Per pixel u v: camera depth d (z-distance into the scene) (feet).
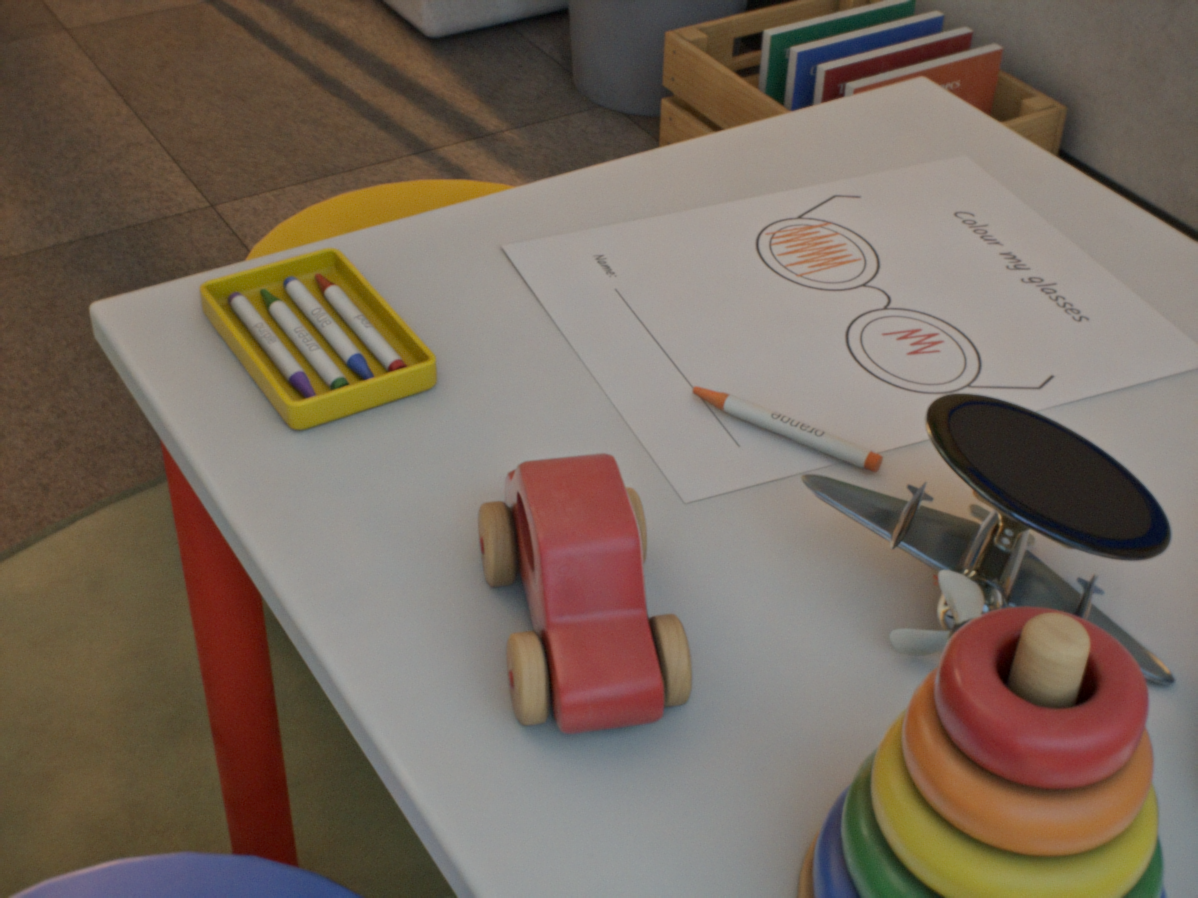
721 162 3.037
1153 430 2.441
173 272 5.506
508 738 1.941
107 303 2.623
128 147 6.159
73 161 6.066
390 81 6.641
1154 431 2.440
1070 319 2.662
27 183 5.933
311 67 6.719
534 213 2.876
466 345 2.561
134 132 6.251
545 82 6.674
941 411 2.038
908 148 3.099
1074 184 3.011
